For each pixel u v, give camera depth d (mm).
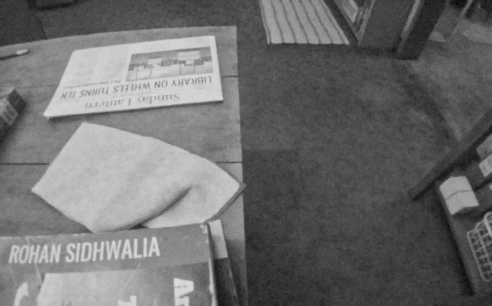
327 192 1146
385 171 1208
